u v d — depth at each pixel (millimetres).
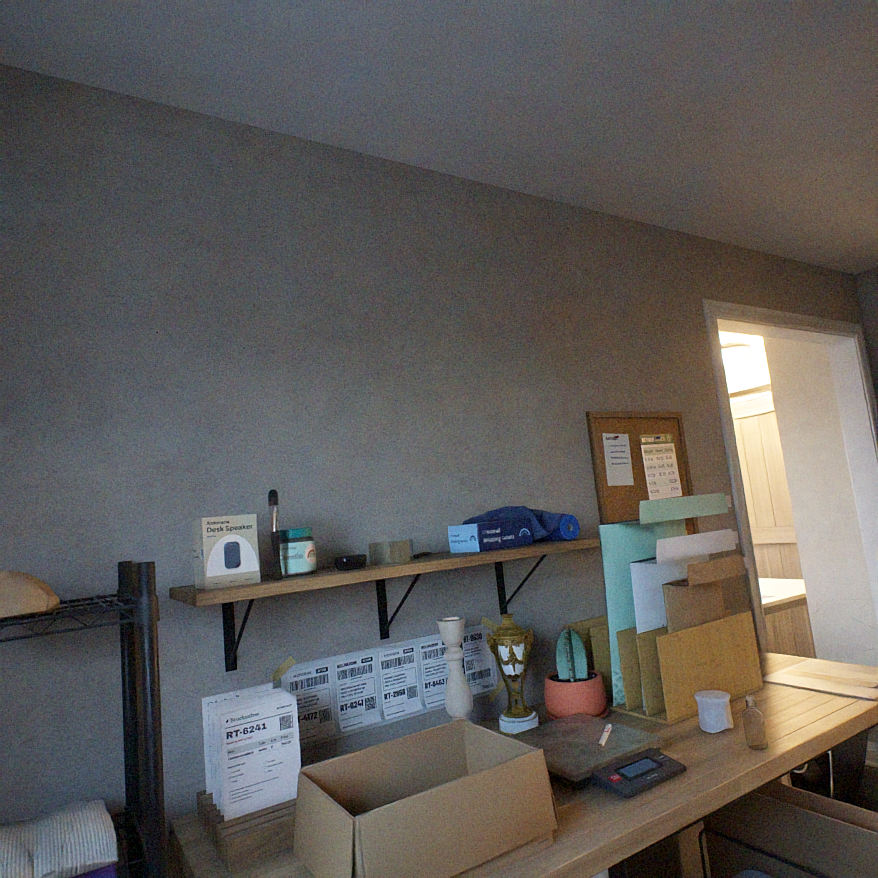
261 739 1136
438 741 1161
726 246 2603
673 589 1555
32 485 1204
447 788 908
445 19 1294
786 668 1793
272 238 1546
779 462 4689
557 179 1968
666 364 2273
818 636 3356
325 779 1043
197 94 1438
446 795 904
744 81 1586
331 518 1510
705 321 2438
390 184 1759
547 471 1893
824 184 2179
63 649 1188
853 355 3068
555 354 1989
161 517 1314
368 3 1235
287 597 1425
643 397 2177
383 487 1596
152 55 1311
